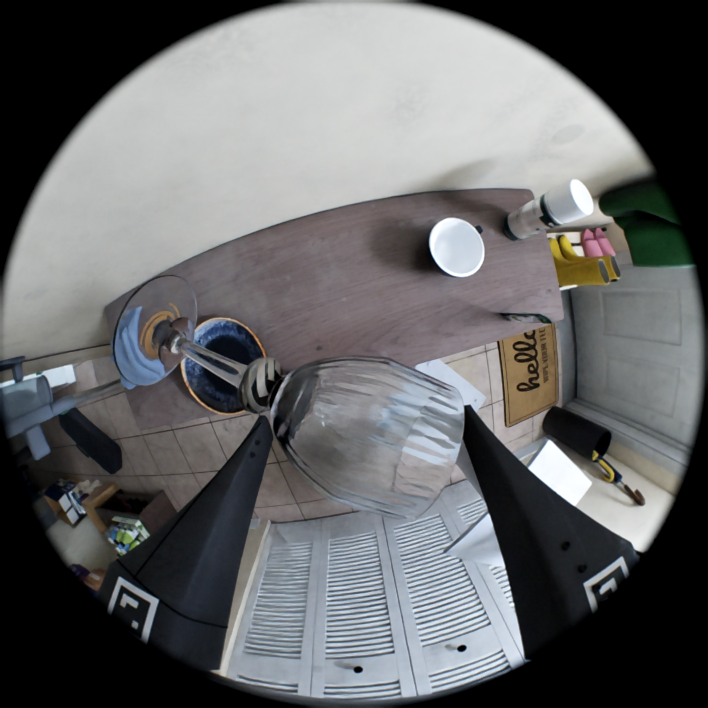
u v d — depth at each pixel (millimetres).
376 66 98
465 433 107
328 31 62
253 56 69
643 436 633
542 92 98
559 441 1200
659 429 556
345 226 355
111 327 361
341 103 137
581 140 156
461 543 423
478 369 1223
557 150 198
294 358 381
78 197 99
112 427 1215
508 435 1289
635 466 635
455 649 378
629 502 514
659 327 550
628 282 695
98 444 1101
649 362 641
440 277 370
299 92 115
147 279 356
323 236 357
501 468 73
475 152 233
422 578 761
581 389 1205
